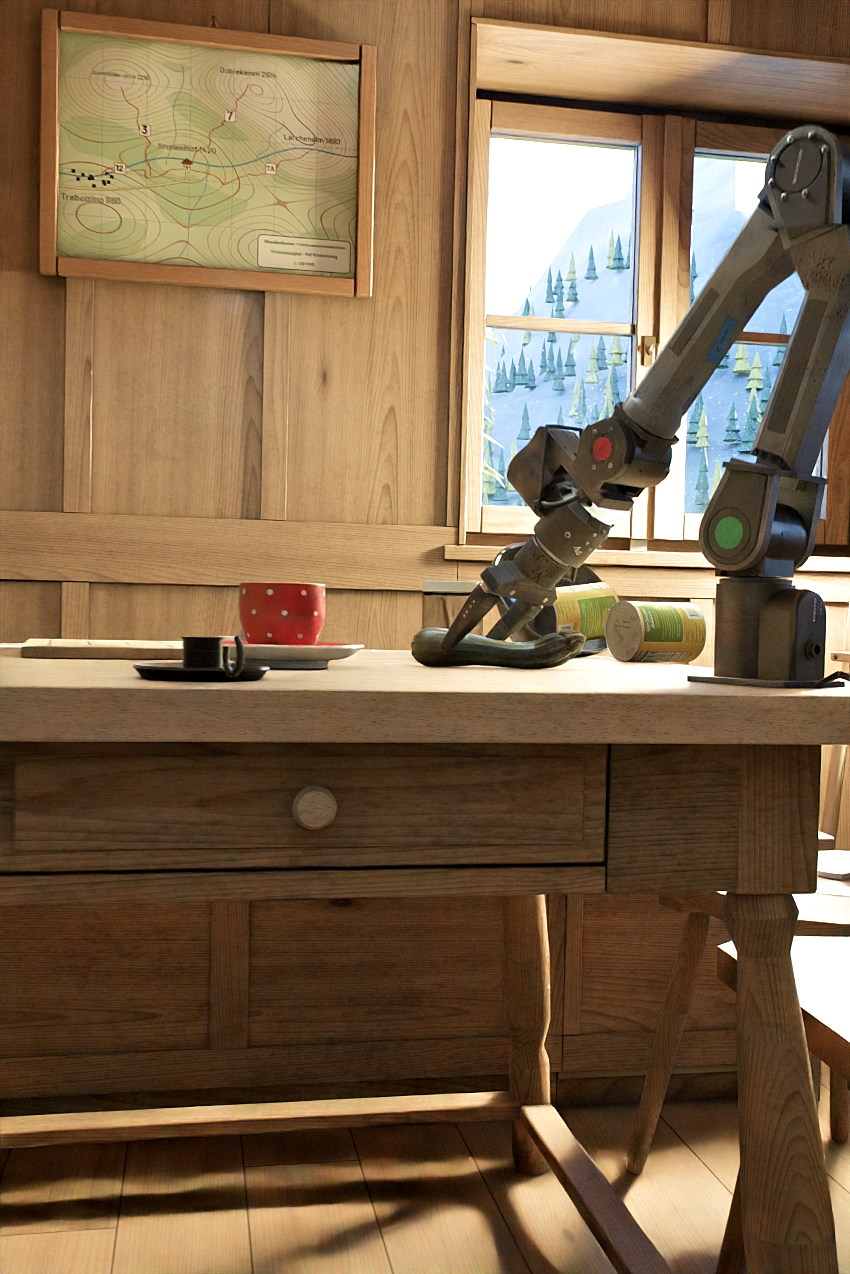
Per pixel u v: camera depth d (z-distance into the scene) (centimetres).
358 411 229.4
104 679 85.9
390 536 230.5
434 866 91.6
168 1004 187.6
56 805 85.3
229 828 87.5
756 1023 96.9
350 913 192.3
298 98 224.2
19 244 217.7
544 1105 174.9
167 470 223.3
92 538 220.7
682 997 173.7
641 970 201.4
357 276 226.1
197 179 221.5
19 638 219.5
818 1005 112.0
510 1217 164.4
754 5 241.3
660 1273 130.8
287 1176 174.8
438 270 231.4
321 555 228.2
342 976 192.4
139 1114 168.6
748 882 95.4
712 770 94.8
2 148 216.7
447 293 231.8
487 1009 196.8
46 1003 184.3
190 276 220.6
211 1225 160.5
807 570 245.3
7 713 77.0
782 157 95.0
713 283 101.6
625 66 246.8
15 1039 183.7
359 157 225.4
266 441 225.9
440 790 90.2
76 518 220.1
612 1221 141.8
